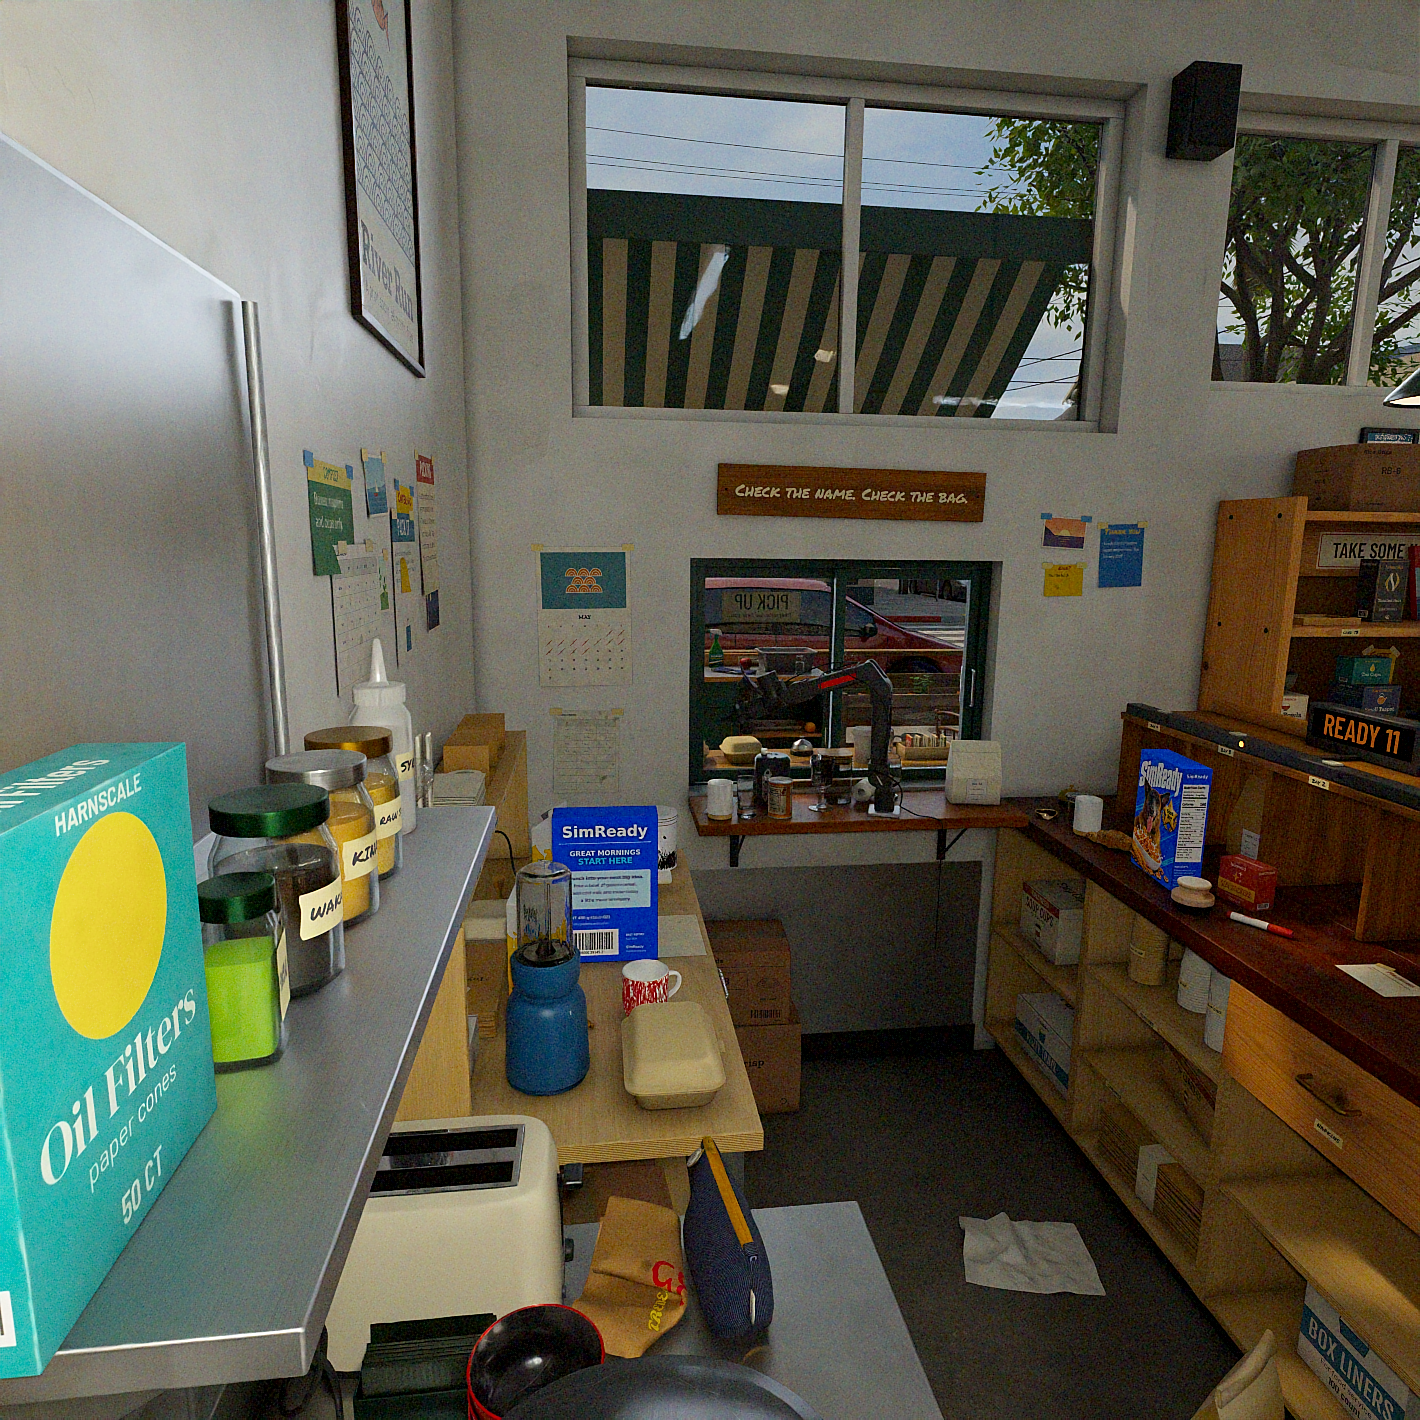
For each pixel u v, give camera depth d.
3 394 0.553
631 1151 1.323
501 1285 0.940
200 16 0.853
